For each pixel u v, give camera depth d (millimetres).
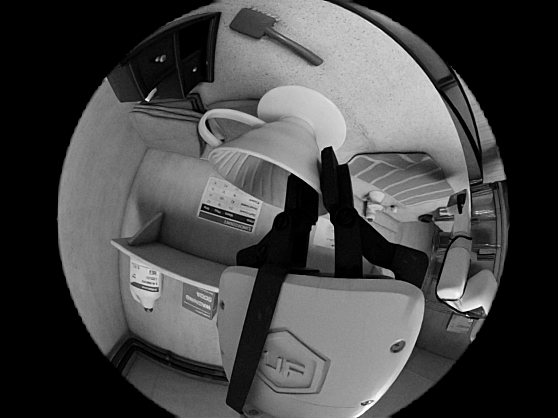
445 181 298
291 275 53
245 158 121
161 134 327
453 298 98
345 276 52
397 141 299
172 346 432
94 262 191
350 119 306
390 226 929
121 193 381
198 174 582
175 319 481
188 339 482
